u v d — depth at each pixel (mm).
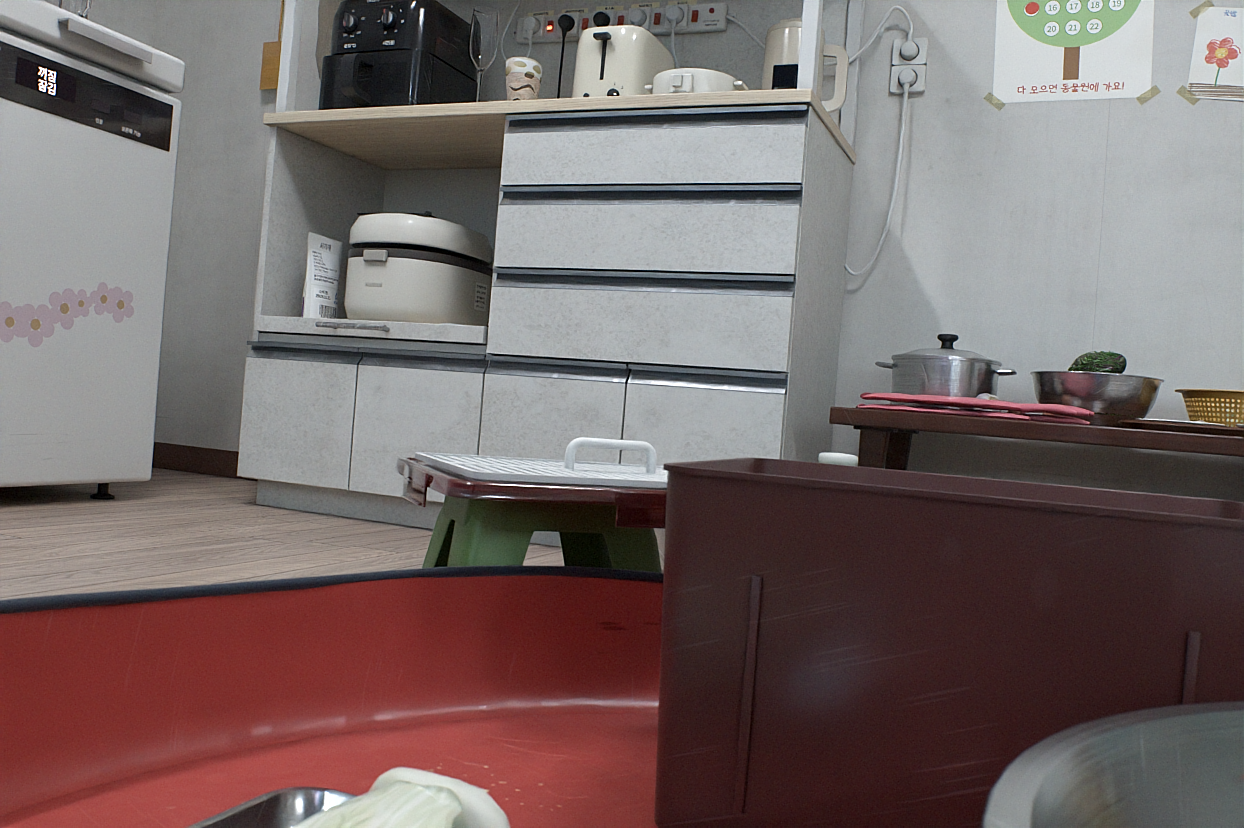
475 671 920
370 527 2100
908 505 612
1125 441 1610
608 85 2088
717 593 653
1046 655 586
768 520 641
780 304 1831
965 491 854
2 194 1860
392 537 1984
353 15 2333
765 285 1857
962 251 2165
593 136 1976
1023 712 591
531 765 793
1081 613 580
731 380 1876
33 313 1938
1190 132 2006
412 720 872
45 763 665
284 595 817
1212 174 1989
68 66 1961
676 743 664
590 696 957
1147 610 568
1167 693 564
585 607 960
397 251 2181
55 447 2006
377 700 869
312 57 2815
